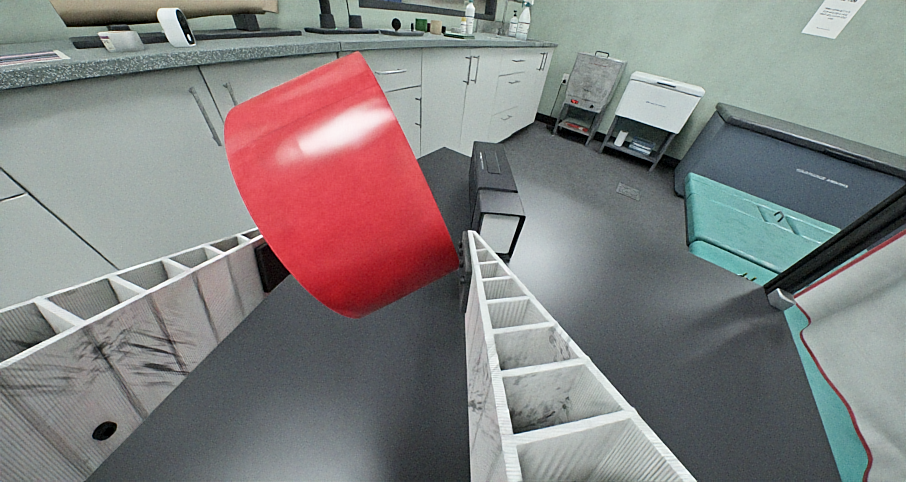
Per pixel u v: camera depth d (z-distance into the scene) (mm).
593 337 246
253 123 72
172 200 668
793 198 1652
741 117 1638
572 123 2951
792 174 1598
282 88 80
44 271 514
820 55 1678
